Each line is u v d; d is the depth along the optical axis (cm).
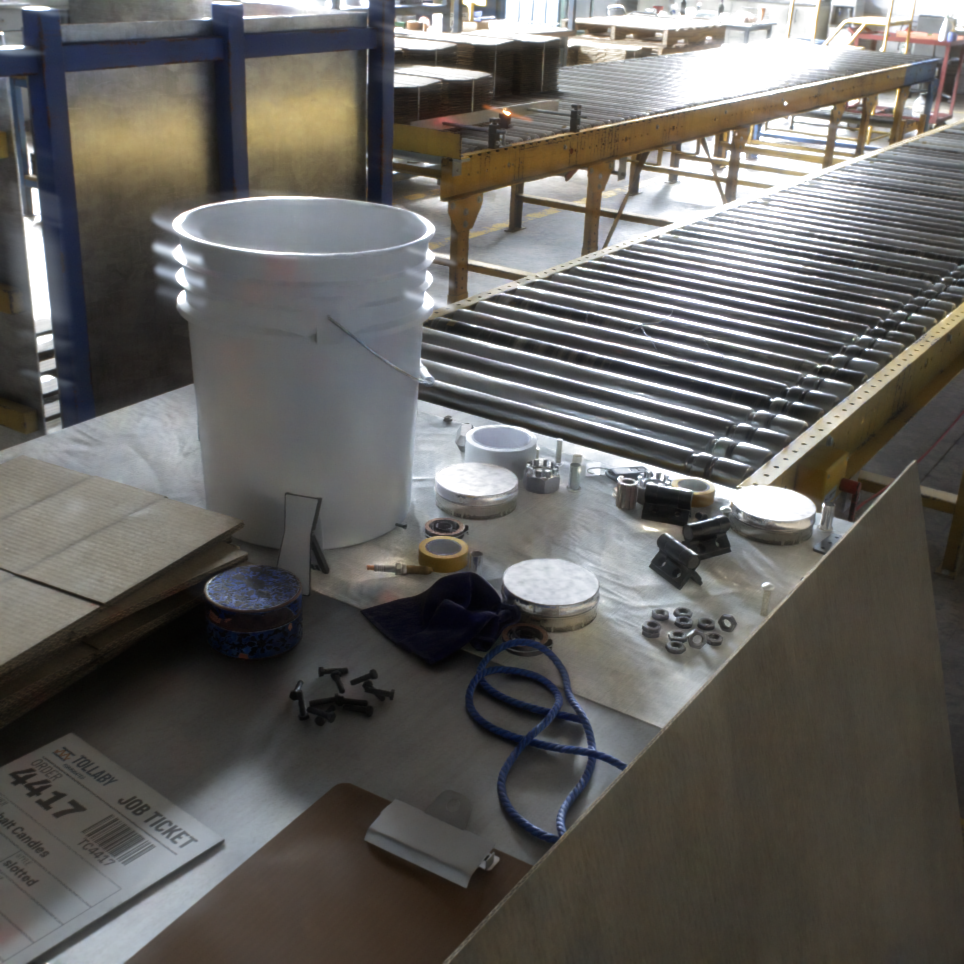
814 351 231.7
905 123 843.0
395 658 128.6
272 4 393.5
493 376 215.7
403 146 419.0
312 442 142.6
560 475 173.5
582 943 90.6
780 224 336.6
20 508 140.7
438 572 145.8
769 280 279.6
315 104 366.6
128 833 102.1
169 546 133.8
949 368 272.3
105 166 308.6
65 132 289.1
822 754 129.7
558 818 104.8
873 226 338.5
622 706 122.4
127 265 322.9
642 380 217.1
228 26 322.5
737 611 140.8
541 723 116.6
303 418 141.1
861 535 140.6
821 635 130.1
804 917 124.9
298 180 369.1
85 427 181.4
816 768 128.2
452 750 114.7
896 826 148.7
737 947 112.0
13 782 107.3
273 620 125.9
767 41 1304.0
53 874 97.4
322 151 374.7
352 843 102.1
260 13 397.3
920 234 332.2
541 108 493.1
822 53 859.6
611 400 204.5
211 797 107.1
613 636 134.5
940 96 1077.5
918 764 156.1
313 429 141.9
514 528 157.6
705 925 106.8
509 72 557.4
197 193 336.7
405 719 118.9
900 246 320.5
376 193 395.5
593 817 92.2
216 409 144.5
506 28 878.2
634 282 272.8
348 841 102.3
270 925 93.4
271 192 360.8
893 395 238.9
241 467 145.6
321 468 144.3
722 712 110.4
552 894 87.5
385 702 121.3
